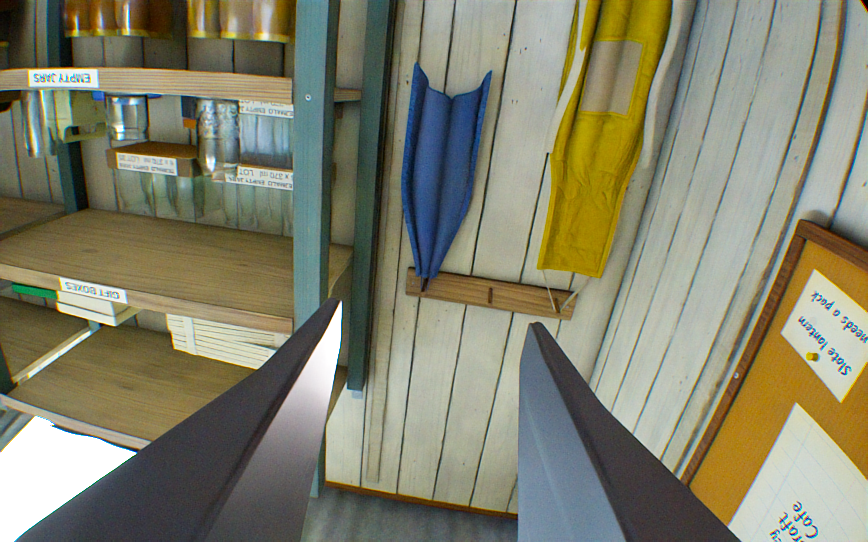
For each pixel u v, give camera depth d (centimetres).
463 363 117.7
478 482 134.2
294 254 66.2
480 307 110.6
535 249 103.1
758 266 53.6
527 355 9.4
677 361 72.7
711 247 67.3
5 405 90.9
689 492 5.5
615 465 5.8
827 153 43.9
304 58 55.1
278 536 6.8
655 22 76.2
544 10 83.6
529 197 98.5
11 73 59.0
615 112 84.9
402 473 136.2
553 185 90.9
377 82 88.4
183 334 91.1
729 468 51.9
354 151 98.9
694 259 72.2
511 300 107.1
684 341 71.5
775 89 54.2
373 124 91.8
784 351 46.1
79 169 106.3
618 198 90.7
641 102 82.2
